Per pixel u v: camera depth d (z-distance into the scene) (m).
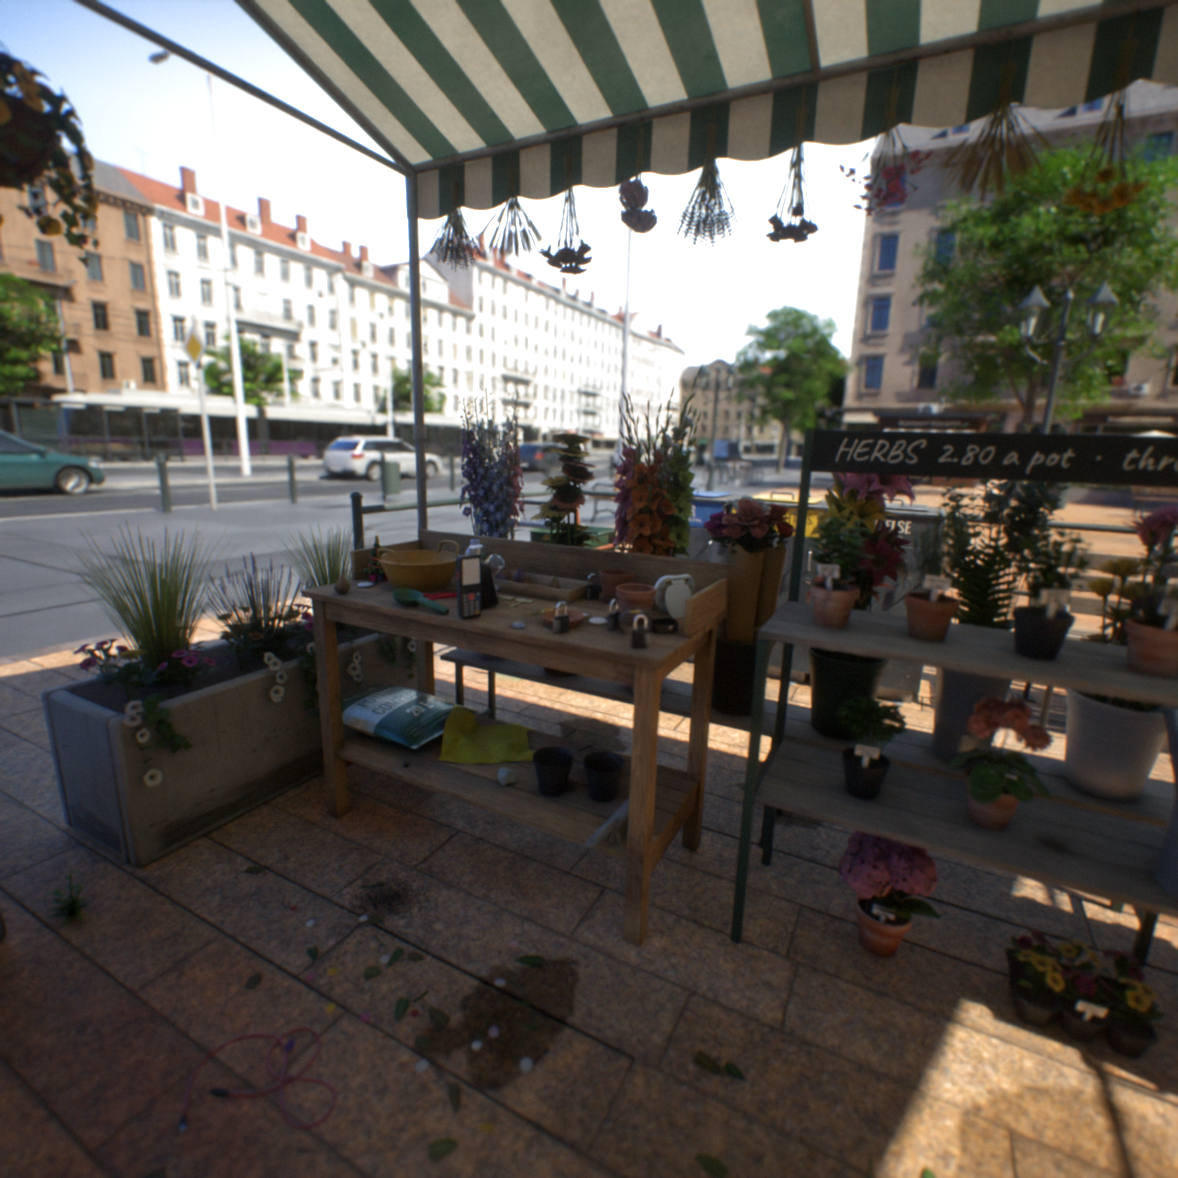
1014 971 1.473
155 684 1.987
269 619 2.274
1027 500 1.558
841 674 1.802
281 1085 1.216
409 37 1.699
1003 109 1.440
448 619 1.673
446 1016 1.382
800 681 3.479
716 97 1.710
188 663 1.928
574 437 2.198
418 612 1.730
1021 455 1.433
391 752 2.059
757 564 1.876
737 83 1.687
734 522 1.858
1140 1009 1.287
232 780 2.045
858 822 1.417
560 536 2.280
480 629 1.625
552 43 1.646
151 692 1.932
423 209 2.280
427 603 1.734
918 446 1.528
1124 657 1.319
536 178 2.049
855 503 1.720
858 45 1.524
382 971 1.497
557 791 1.823
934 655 1.295
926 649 1.334
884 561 1.695
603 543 3.849
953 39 1.448
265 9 1.697
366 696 2.252
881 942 1.566
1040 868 1.272
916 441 1.528
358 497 2.877
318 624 1.959
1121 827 1.423
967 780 1.424
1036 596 1.302
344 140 1.969
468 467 2.310
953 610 1.355
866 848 1.547
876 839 1.551
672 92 1.750
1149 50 1.330
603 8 1.527
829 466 1.633
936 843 1.347
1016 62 1.435
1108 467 1.363
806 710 2.077
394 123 2.049
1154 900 1.186
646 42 1.604
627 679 1.476
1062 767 1.737
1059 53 1.397
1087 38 1.370
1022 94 1.442
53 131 1.282
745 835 1.550
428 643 2.397
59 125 1.229
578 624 1.638
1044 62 1.412
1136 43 1.314
